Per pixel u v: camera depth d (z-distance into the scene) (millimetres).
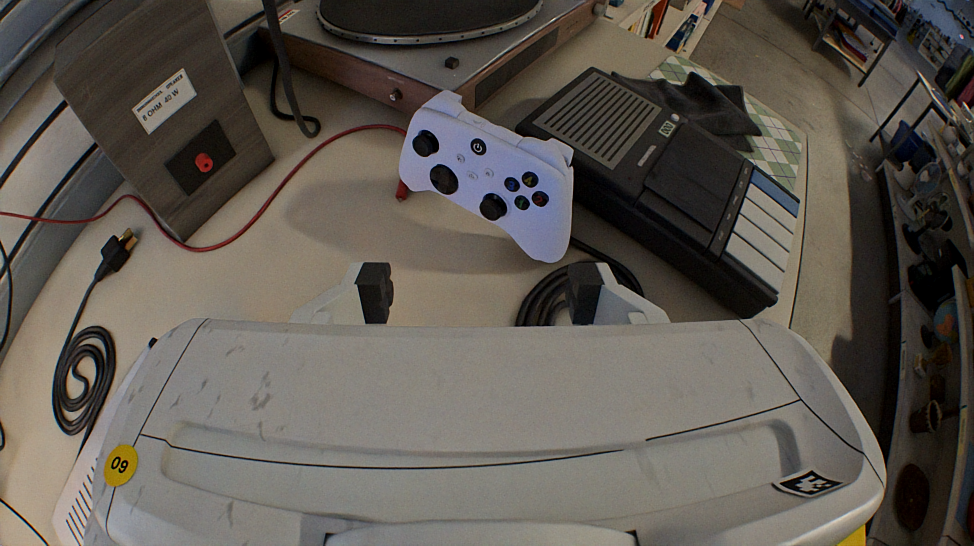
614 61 456
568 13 405
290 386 80
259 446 68
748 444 70
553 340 96
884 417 1038
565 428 74
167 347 85
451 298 290
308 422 72
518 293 295
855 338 1232
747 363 87
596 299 136
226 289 280
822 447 61
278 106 384
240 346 89
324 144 353
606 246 320
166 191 251
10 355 210
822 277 1362
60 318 245
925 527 666
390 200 328
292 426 71
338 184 334
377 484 65
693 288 307
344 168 343
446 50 339
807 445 64
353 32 333
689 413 76
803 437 66
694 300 302
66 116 226
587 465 70
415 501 63
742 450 69
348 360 88
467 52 339
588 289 134
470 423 75
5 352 206
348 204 324
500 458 71
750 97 461
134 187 220
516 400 80
